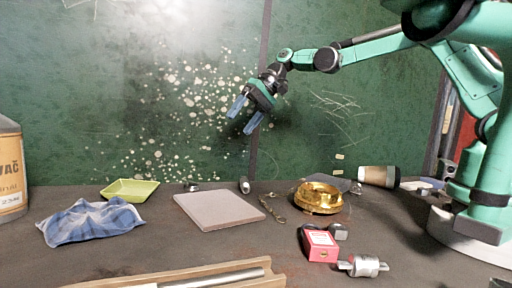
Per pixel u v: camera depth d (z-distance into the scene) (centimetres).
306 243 39.3
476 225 33.0
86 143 69.9
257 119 63.6
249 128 63.4
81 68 65.7
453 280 35.7
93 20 64.4
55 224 36.0
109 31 66.1
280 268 35.3
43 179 67.9
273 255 38.1
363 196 67.5
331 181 68.0
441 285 34.3
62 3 61.8
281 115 88.9
